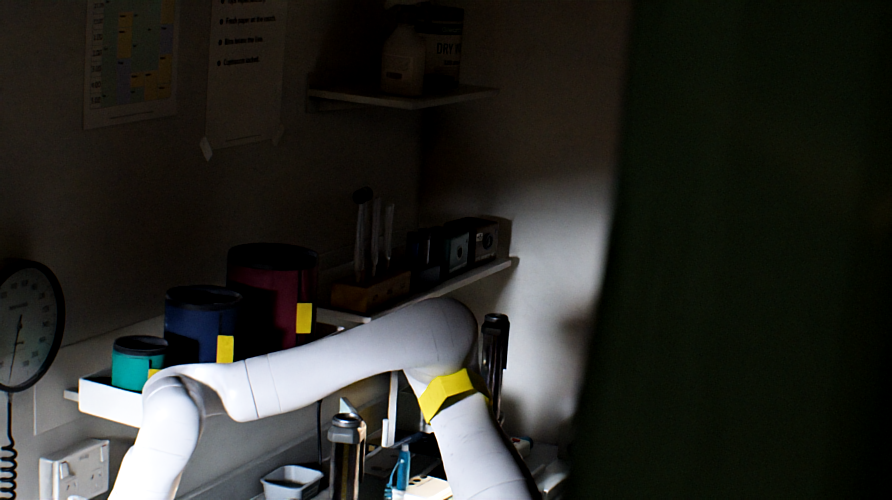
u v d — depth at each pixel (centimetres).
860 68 27.4
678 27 28.7
